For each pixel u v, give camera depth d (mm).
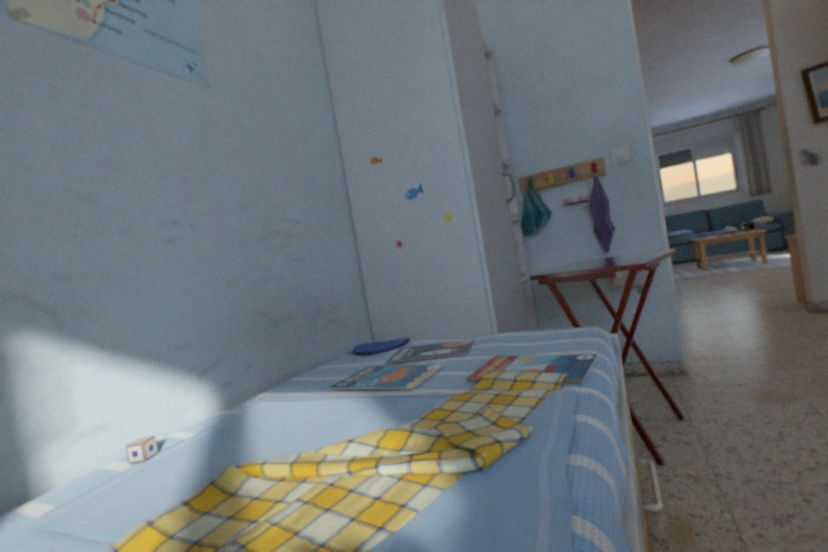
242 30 1271
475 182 1464
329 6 1622
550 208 2232
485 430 589
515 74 2247
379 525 421
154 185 951
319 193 1501
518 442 539
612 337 1191
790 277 4060
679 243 6949
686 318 3138
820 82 2588
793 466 1191
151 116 968
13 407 682
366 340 1638
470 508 427
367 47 1566
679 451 1368
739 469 1220
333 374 1149
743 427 1449
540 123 2214
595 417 615
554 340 1095
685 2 3312
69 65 828
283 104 1393
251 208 1202
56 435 726
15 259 711
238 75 1230
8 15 751
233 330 1087
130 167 908
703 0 3329
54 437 724
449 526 404
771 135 6976
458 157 1450
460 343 1222
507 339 1185
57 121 796
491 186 1670
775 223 6403
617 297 2129
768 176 6959
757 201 6935
